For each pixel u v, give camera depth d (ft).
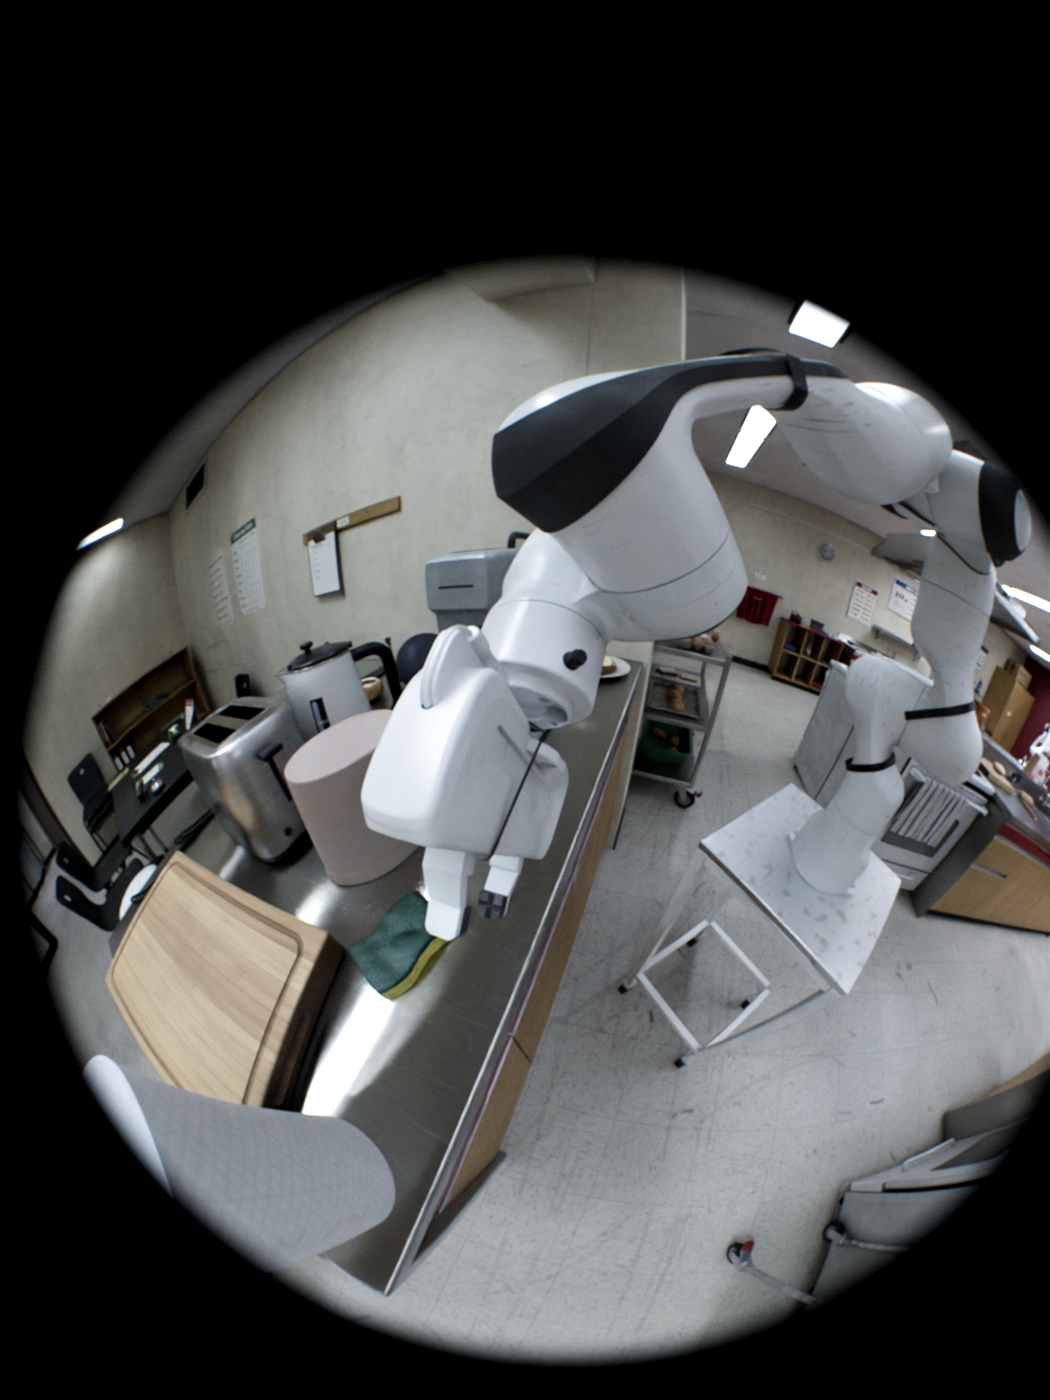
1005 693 6.525
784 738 8.816
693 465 0.305
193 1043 0.423
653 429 0.237
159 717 4.723
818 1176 1.519
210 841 1.217
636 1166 2.099
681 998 3.619
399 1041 0.790
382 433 1.812
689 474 0.311
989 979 2.637
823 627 11.456
